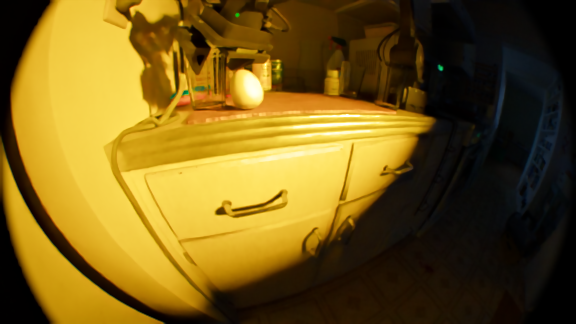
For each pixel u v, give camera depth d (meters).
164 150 0.160
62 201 0.065
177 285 0.224
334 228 0.415
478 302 0.330
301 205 0.316
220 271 0.340
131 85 0.182
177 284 0.225
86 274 0.106
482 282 0.434
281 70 0.589
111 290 0.143
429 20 0.494
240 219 0.279
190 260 0.302
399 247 0.921
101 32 0.073
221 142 0.183
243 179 0.243
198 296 0.292
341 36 0.726
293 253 0.401
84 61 0.064
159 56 0.280
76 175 0.074
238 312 0.593
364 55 0.615
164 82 0.334
